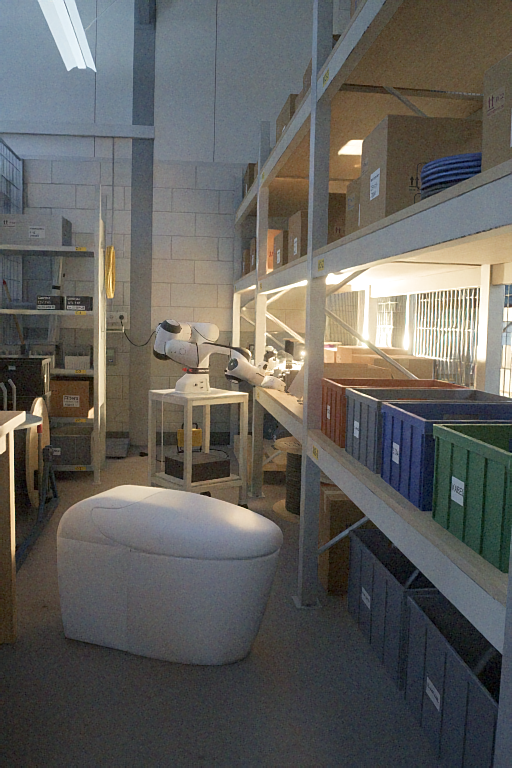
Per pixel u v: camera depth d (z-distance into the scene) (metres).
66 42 4.835
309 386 2.635
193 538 2.158
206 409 4.192
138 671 2.180
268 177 3.912
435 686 1.795
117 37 5.758
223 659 2.232
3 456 2.279
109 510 2.276
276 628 2.517
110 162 5.844
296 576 3.041
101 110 5.797
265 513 4.029
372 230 1.804
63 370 4.547
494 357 2.713
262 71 5.924
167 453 5.746
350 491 2.002
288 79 5.956
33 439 3.637
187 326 3.777
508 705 1.028
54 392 4.588
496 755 1.061
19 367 4.082
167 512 2.235
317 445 2.466
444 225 1.322
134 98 5.814
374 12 1.795
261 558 2.183
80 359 4.596
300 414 2.904
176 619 2.199
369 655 2.321
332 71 2.282
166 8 5.783
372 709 1.989
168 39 5.808
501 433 1.458
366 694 2.072
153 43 5.791
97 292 4.526
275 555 2.232
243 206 5.219
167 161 5.895
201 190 5.954
